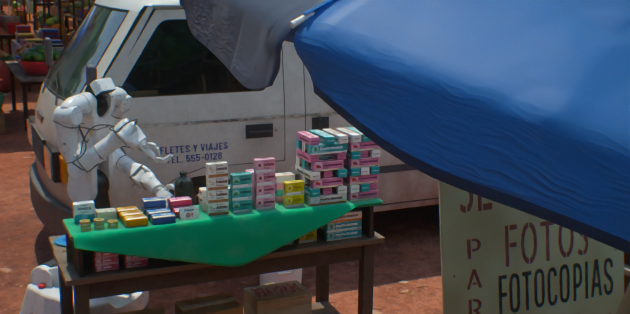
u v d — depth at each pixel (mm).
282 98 5501
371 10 780
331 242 3912
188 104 5246
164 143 5218
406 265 5802
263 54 868
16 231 6453
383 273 5641
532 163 692
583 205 676
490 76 715
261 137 5477
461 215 2451
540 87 703
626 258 3602
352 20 771
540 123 686
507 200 703
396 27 762
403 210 7125
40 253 5961
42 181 5734
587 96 694
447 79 719
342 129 3954
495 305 2523
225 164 3639
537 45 743
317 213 3779
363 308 4065
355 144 3848
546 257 2590
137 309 4370
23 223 6646
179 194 3895
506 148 700
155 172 5232
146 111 5142
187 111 5248
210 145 5343
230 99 5356
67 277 3438
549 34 755
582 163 674
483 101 704
